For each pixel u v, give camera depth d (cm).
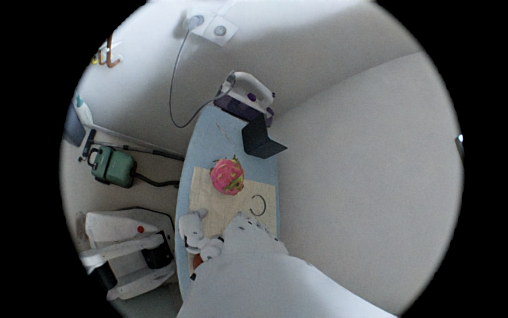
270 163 44.0
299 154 44.6
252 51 27.2
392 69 15.2
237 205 29.4
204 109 29.8
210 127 29.9
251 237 9.0
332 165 33.7
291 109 53.7
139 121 46.5
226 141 32.7
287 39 22.5
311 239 32.1
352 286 16.1
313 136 41.5
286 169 47.8
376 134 23.7
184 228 8.1
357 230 22.8
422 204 9.7
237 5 10.6
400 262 9.3
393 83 16.7
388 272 10.6
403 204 14.6
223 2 8.8
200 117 28.4
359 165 27.0
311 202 36.2
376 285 11.1
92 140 25.9
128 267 18.8
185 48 21.1
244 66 32.8
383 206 19.1
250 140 34.2
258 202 34.7
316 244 30.3
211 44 22.6
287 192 44.5
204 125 28.6
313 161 39.4
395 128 18.6
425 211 8.4
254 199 33.9
